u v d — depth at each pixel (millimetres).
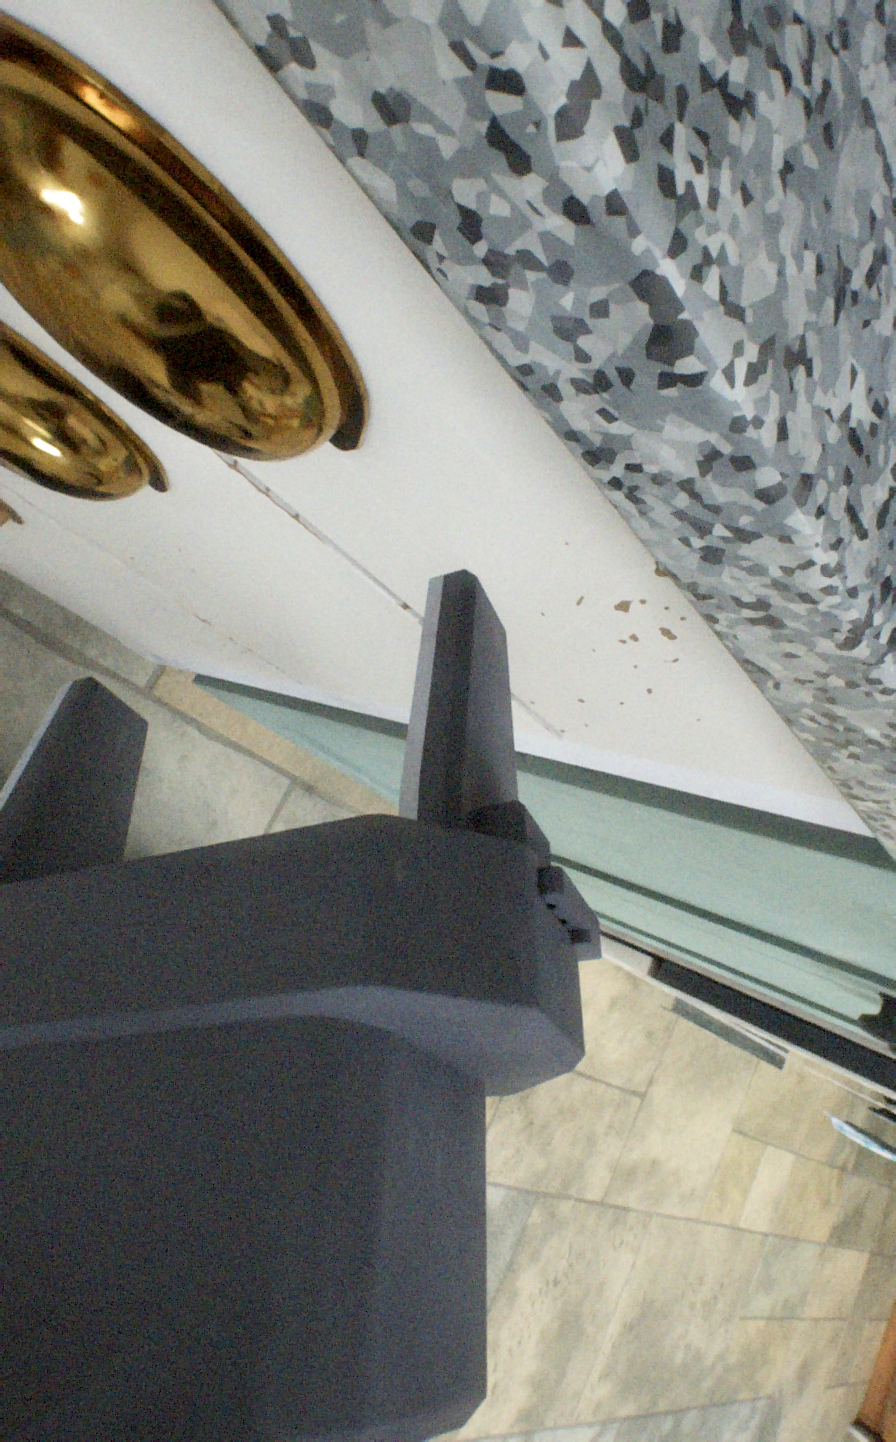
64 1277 83
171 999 95
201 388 153
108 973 101
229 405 157
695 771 333
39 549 535
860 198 96
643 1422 1951
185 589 435
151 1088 92
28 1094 98
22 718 850
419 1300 88
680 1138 1875
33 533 493
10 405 235
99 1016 98
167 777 960
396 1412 79
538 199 74
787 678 139
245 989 92
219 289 141
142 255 134
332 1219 80
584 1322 1719
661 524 114
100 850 165
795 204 87
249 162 125
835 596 111
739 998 1170
